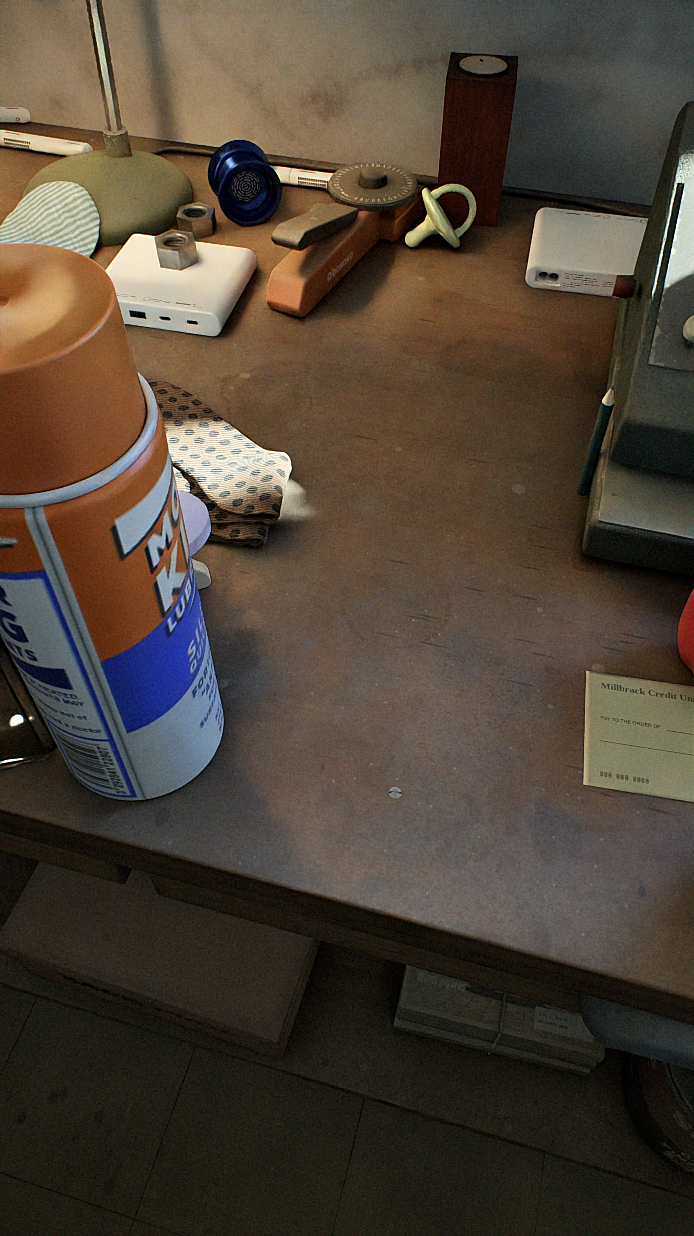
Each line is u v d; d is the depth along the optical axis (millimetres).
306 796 434
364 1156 1077
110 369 267
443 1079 950
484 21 730
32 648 335
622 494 514
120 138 777
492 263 739
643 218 747
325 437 600
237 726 458
